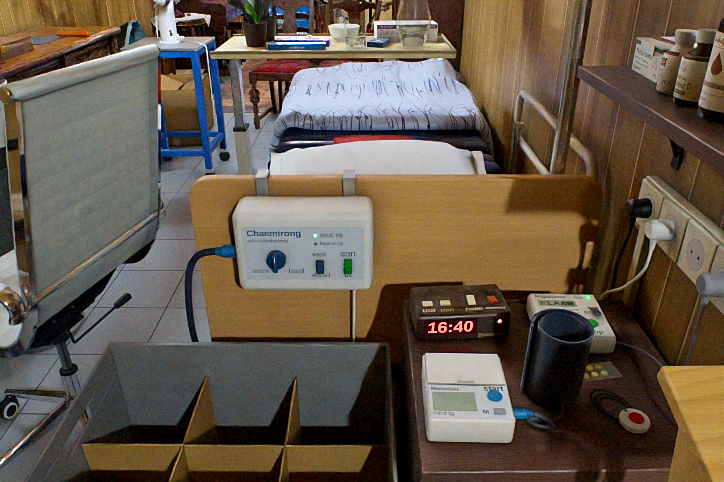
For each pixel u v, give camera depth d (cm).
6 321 137.1
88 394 111.1
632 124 115.5
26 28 336.8
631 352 100.0
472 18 288.2
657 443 81.8
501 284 130.9
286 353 122.1
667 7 101.3
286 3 455.3
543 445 81.7
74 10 393.7
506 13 218.6
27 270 114.2
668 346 101.6
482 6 263.4
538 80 178.7
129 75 129.5
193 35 501.8
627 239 106.4
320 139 216.0
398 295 132.2
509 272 129.4
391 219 123.3
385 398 124.2
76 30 329.0
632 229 115.7
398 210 122.3
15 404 183.1
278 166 169.6
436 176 119.8
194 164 388.0
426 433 82.2
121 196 142.0
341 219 112.1
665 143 102.6
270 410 129.7
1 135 182.7
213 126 465.7
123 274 261.5
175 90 403.2
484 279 130.2
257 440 134.1
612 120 125.0
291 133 223.4
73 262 131.8
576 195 120.6
